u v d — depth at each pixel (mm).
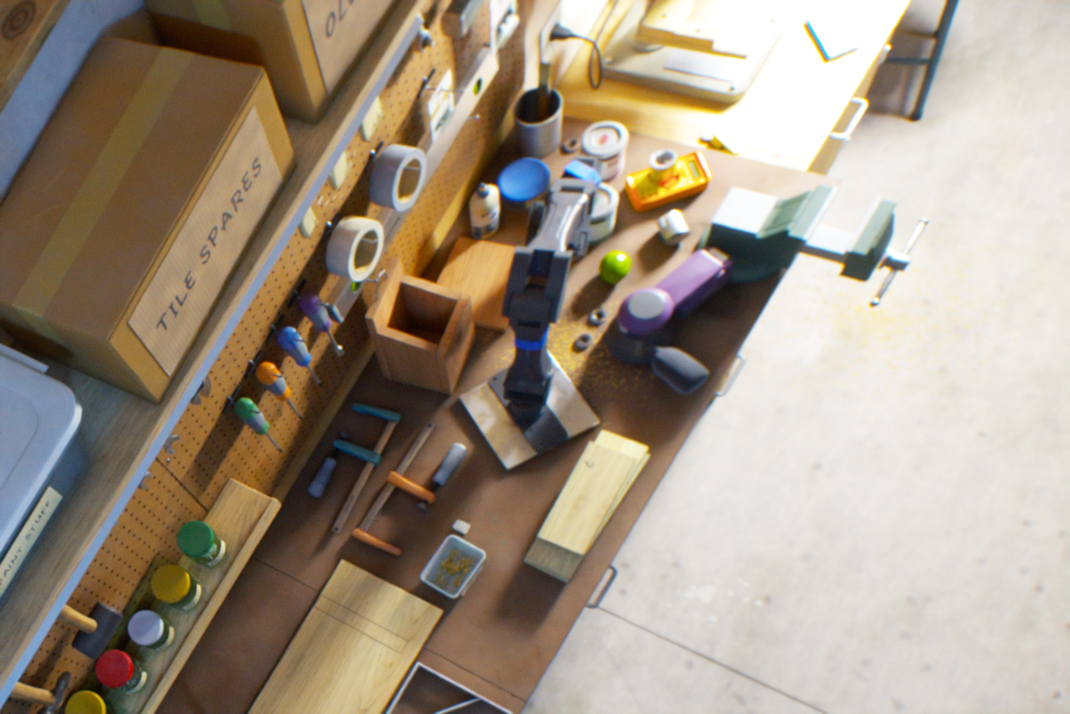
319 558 2168
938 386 2546
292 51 1074
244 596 2214
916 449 2529
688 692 2590
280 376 1749
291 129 1198
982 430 2483
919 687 2396
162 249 1030
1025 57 2667
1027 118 2626
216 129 1035
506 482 2049
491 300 2147
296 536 2203
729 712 2541
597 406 2016
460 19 1646
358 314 2059
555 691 2718
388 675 2023
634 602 2698
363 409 2195
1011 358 2499
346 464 2200
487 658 1973
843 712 2444
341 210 1774
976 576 2409
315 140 1180
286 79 1130
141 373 1104
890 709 2408
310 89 1132
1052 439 2421
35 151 1131
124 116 1090
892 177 2720
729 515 2661
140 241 1036
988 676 2349
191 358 1169
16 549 1120
